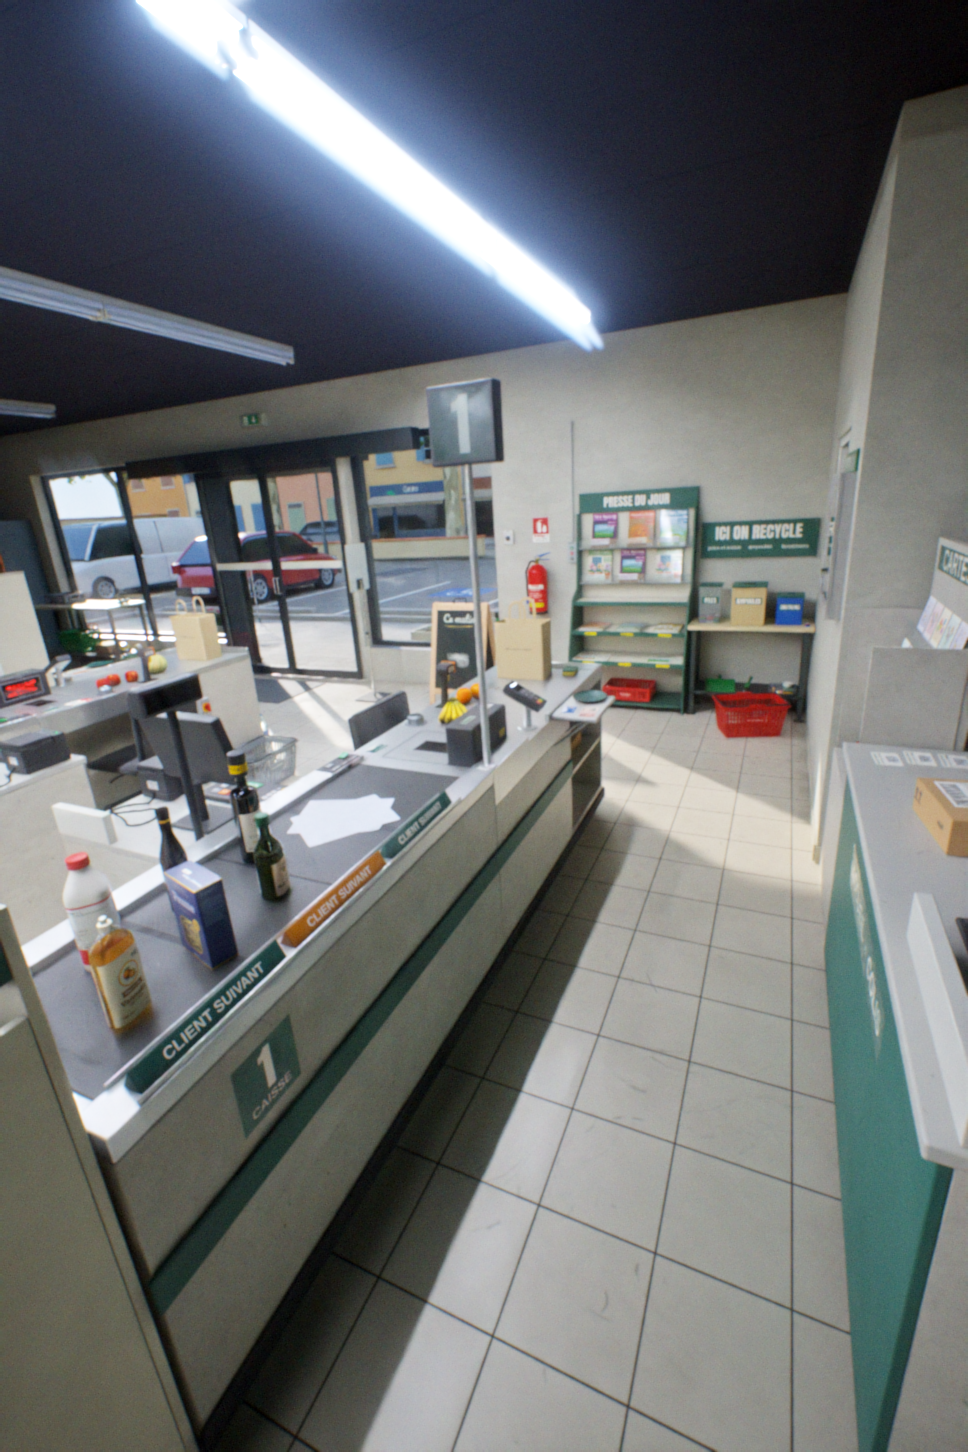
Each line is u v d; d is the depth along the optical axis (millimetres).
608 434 5194
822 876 2870
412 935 1755
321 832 1870
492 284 3692
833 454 4370
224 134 2095
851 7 1712
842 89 2067
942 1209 862
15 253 2883
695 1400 1289
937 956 1013
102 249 2899
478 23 1682
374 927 1576
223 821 2079
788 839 3307
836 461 4039
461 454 1877
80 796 2792
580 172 2488
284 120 2042
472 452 1862
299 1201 1388
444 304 4001
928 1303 917
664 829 3483
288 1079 1321
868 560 2611
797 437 4670
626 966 2489
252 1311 1276
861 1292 1229
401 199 2610
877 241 2643
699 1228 1589
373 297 3786
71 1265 925
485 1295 1482
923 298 2291
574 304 3898
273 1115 1288
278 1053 1286
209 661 4265
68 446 7751
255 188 2450
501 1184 1721
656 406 4986
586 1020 2244
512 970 2506
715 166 2506
